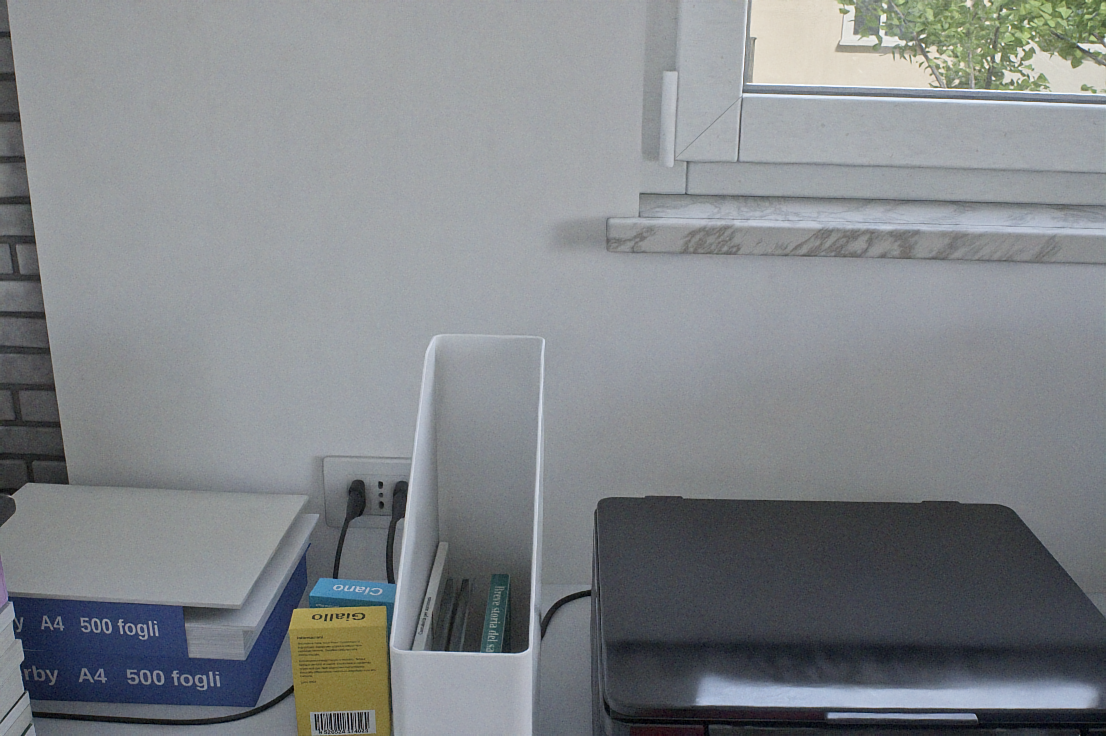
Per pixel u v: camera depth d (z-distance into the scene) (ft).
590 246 3.312
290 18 3.114
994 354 3.395
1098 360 3.393
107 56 3.158
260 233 3.321
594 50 3.126
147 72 3.171
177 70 3.167
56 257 3.358
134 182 3.277
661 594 2.704
